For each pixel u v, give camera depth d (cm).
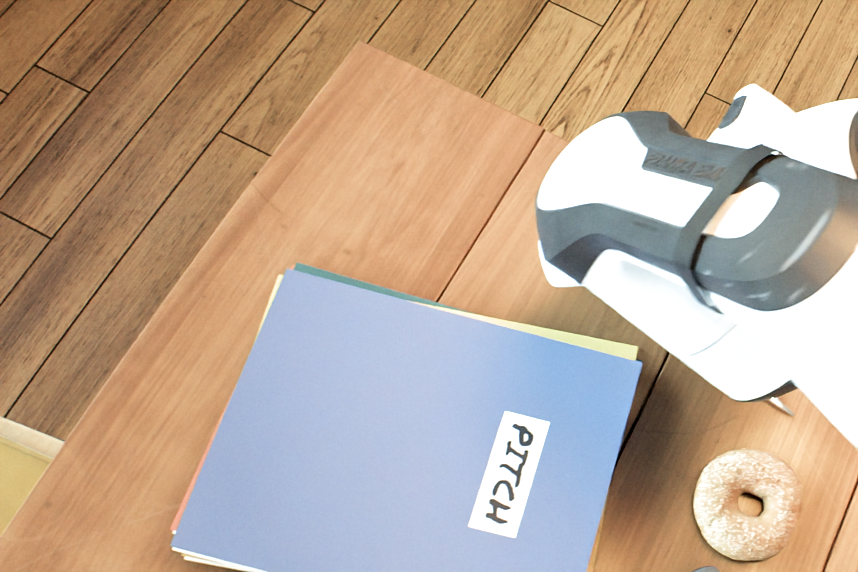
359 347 72.8
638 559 74.6
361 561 67.3
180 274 144.4
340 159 80.9
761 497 77.5
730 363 50.9
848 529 79.3
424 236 80.2
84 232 143.0
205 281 74.6
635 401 79.2
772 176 36.3
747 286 34.1
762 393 52.3
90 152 147.7
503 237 81.8
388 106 83.7
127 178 147.7
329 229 78.5
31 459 90.3
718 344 50.1
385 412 71.5
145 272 143.2
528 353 75.7
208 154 152.3
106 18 156.5
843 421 33.4
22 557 64.3
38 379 133.9
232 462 67.6
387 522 68.6
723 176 37.5
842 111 52.0
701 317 49.2
